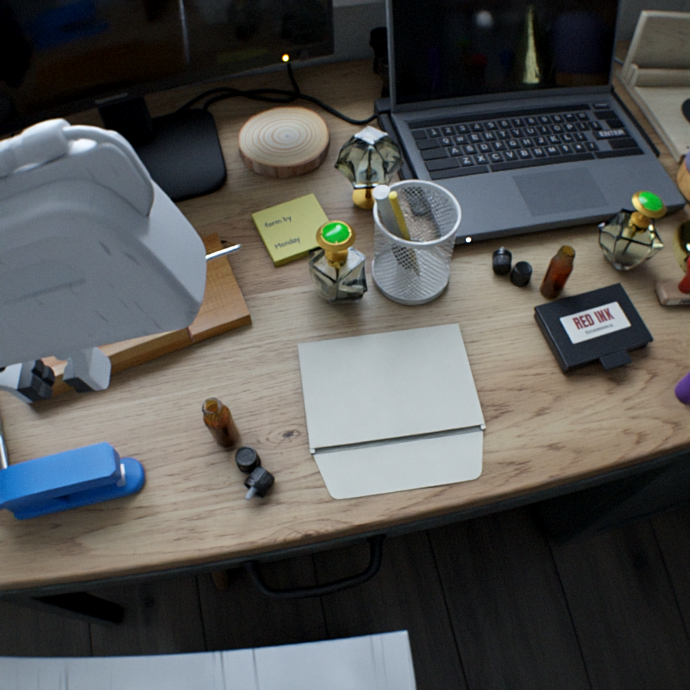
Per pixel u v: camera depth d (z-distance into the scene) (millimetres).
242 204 698
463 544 1207
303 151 714
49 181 175
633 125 724
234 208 696
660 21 704
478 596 1152
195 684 528
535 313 598
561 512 1077
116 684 527
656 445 532
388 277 596
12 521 517
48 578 492
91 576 501
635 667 1053
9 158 165
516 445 539
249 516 517
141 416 568
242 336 608
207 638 1129
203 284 225
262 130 737
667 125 731
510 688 1056
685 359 575
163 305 211
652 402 554
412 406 557
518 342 593
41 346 228
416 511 514
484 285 629
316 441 543
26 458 548
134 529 513
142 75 625
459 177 678
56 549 504
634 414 549
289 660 539
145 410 571
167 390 581
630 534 1193
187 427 561
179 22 583
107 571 496
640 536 1189
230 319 599
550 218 643
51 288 202
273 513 517
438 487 523
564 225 650
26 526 515
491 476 526
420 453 539
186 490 530
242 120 776
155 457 546
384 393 565
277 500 523
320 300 626
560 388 566
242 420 562
